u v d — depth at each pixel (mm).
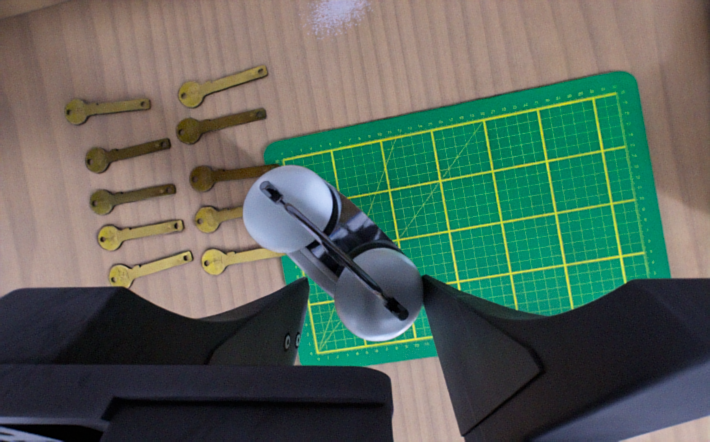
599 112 241
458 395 100
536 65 246
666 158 239
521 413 63
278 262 268
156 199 277
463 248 252
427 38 253
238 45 267
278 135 266
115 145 279
